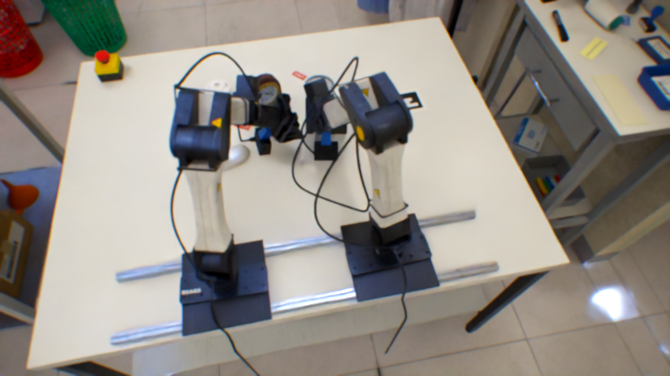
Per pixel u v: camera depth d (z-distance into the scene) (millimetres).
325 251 1037
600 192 1643
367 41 1458
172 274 1007
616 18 1223
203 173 747
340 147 1210
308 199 1117
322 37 1470
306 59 1410
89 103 1305
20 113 1550
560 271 1797
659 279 1777
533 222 1079
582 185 1737
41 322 947
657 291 1749
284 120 1063
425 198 1118
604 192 1622
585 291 1750
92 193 1129
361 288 960
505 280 1776
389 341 1644
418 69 1382
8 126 2237
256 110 991
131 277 984
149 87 1341
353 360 1607
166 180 1151
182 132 721
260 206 1106
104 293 982
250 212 1097
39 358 907
